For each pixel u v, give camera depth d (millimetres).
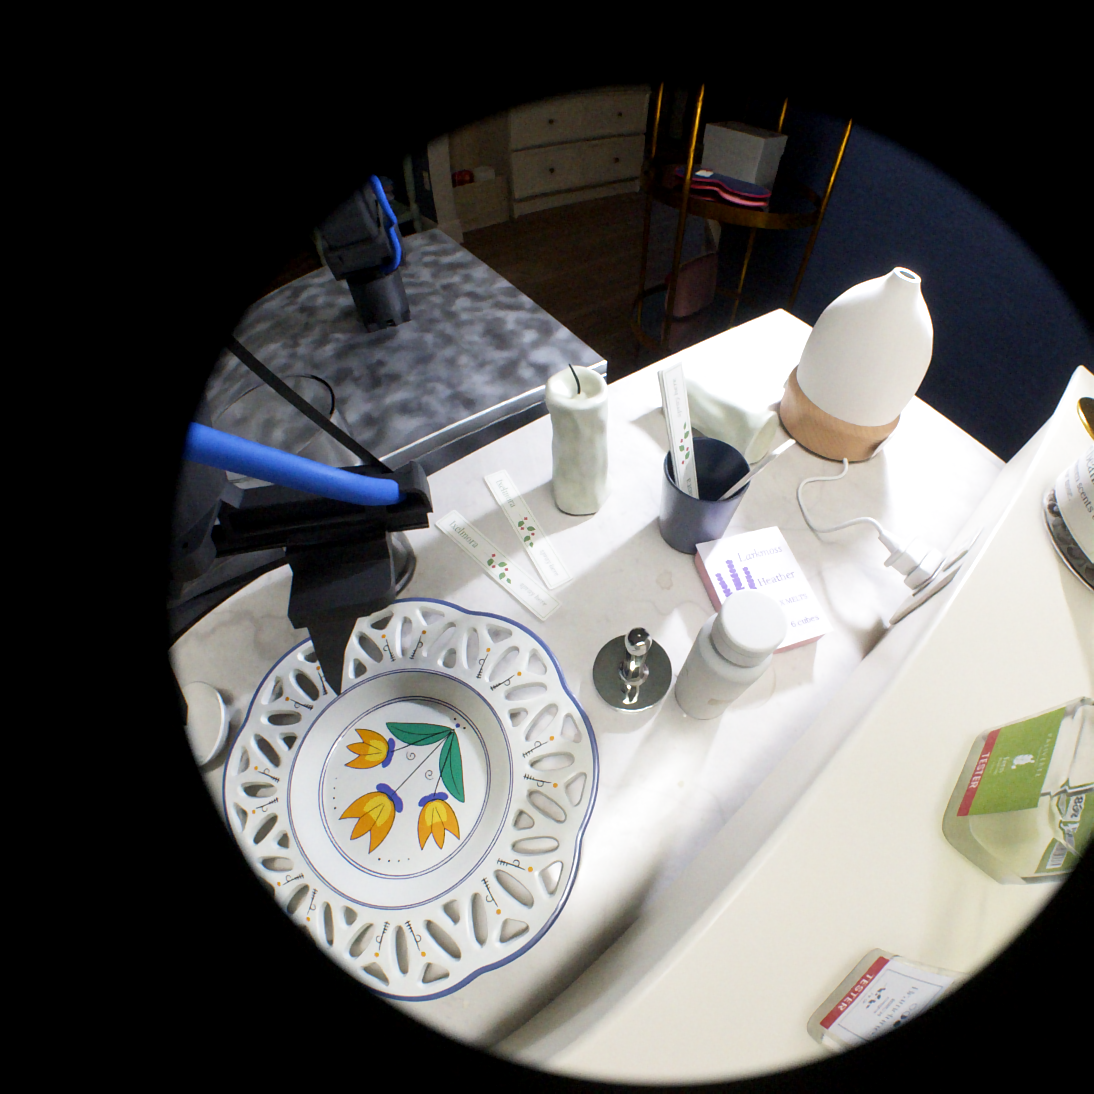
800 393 427
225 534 108
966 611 198
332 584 119
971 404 948
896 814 150
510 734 268
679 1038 110
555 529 373
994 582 209
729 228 1121
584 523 380
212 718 253
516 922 235
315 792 242
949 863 143
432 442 395
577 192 2827
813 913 132
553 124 2277
